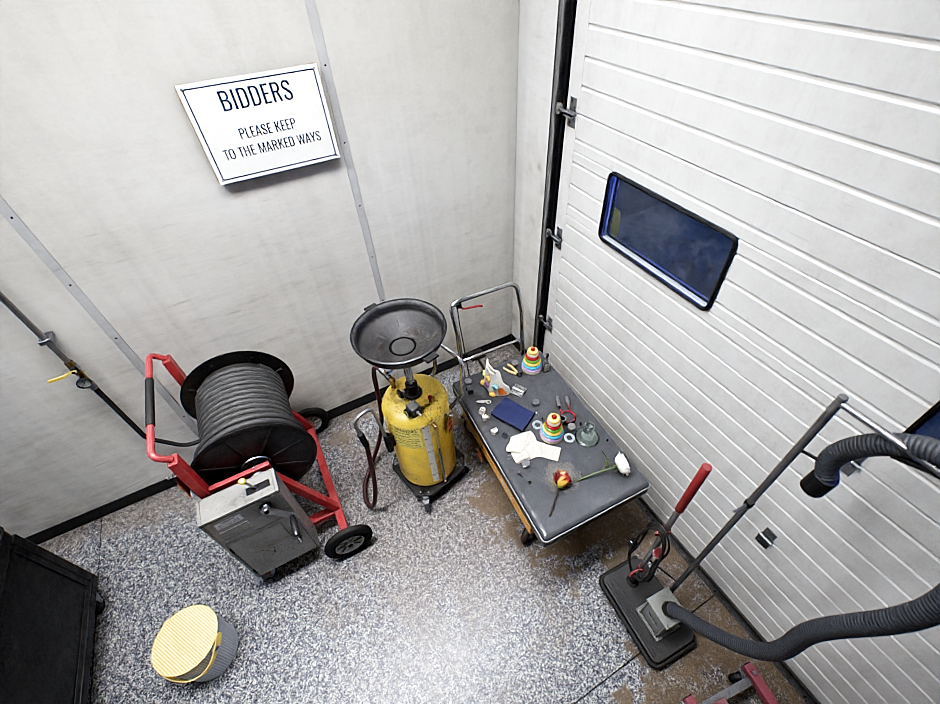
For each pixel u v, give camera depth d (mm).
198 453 1835
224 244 1977
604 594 2189
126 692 1979
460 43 1943
